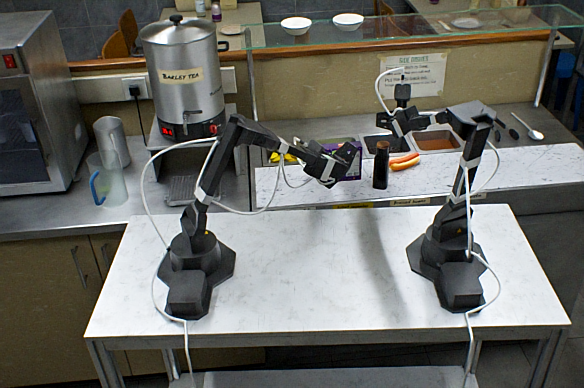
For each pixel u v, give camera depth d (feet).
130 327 4.468
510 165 6.292
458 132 4.090
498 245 5.104
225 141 4.493
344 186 6.079
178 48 5.590
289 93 7.239
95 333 4.431
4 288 6.265
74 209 6.049
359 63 7.090
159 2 13.285
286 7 13.605
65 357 6.976
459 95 7.465
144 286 4.846
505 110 7.401
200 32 5.708
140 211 5.973
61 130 6.247
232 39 11.383
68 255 6.081
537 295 4.579
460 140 6.783
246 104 7.274
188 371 7.623
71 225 5.817
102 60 6.887
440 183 6.055
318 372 6.592
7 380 7.123
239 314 4.537
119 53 11.405
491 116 4.067
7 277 6.180
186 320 4.503
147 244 5.311
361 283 4.773
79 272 6.041
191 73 5.763
